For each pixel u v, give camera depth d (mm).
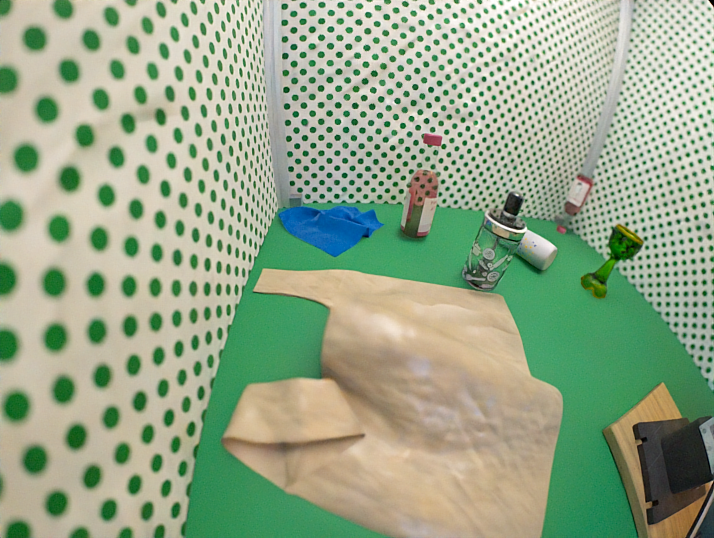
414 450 163
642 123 234
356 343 180
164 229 142
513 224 252
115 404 83
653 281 290
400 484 137
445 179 524
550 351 236
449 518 113
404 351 175
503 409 156
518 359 229
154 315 131
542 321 276
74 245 67
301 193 537
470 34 284
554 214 589
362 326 183
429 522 112
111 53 54
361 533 113
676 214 208
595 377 195
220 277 242
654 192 260
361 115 419
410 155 483
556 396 156
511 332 252
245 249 323
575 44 233
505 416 154
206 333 204
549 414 146
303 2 248
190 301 180
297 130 434
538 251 351
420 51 322
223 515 113
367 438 172
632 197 330
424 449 163
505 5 219
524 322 276
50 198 50
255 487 136
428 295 306
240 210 297
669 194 217
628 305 296
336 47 319
